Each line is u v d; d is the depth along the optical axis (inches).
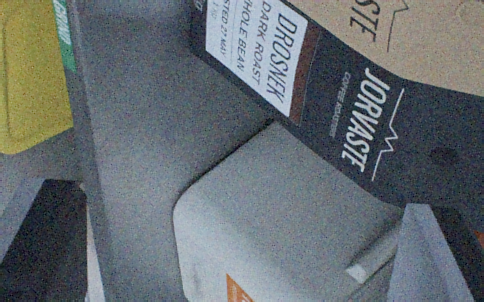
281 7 25.12
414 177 25.18
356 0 20.49
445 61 20.32
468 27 19.37
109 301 40.00
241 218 35.20
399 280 5.06
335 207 35.35
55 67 48.72
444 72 20.64
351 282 33.21
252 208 35.48
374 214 35.06
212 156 36.41
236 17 26.86
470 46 19.78
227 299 37.12
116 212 33.56
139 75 29.11
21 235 4.24
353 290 33.00
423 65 20.64
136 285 38.75
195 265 38.16
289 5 24.89
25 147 50.92
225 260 34.90
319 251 34.11
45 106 50.18
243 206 35.56
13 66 46.25
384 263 33.58
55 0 25.68
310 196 35.73
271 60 26.59
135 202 34.14
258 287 33.87
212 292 38.45
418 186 25.41
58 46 47.83
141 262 37.71
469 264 4.32
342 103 25.00
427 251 4.45
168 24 28.53
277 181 36.26
